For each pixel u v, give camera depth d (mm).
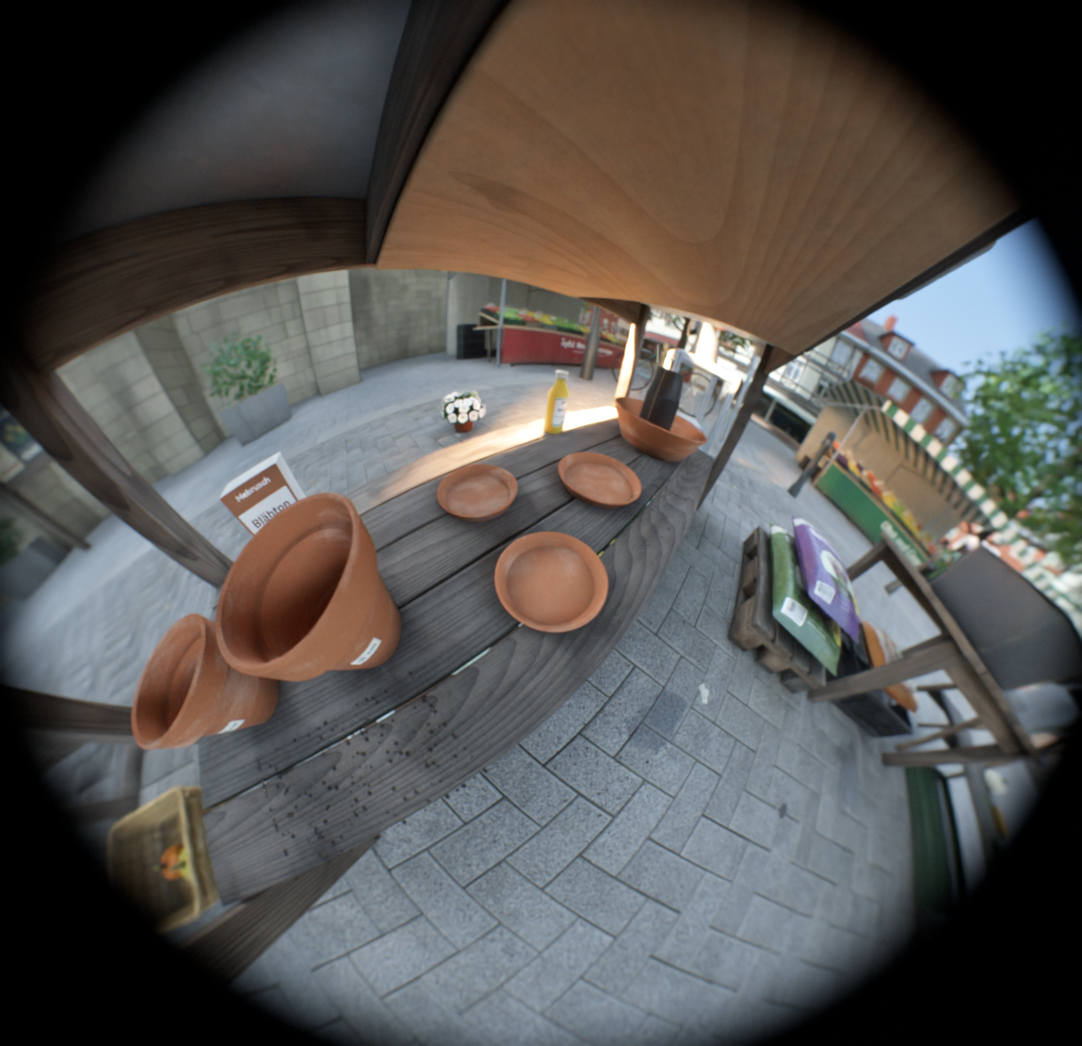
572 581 302
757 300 105
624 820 137
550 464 532
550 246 151
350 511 143
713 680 369
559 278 280
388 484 409
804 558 353
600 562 308
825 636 218
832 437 878
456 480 427
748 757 177
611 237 109
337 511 165
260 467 150
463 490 411
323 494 150
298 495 226
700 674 389
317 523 162
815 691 216
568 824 140
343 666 110
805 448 3283
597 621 267
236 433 859
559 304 5044
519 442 588
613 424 806
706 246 70
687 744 253
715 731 261
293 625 112
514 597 274
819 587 257
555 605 273
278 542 121
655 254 118
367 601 124
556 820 147
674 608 546
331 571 186
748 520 934
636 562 345
